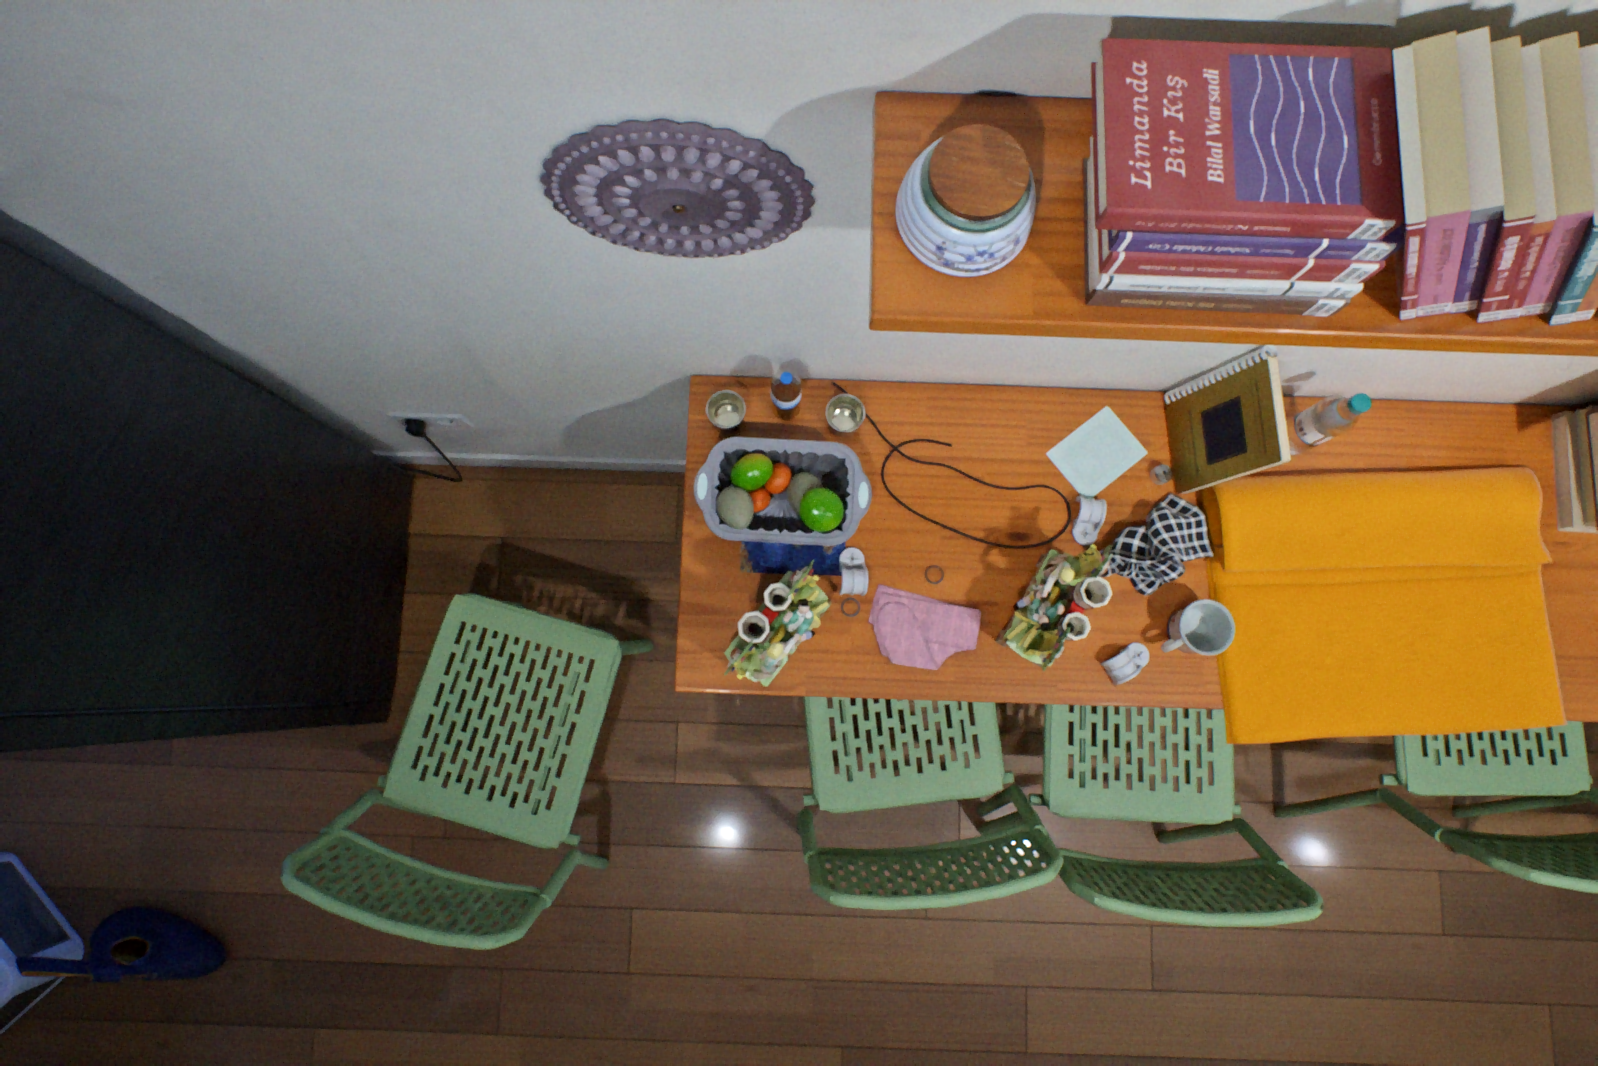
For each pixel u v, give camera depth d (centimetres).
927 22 79.0
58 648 124.8
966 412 169.5
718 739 234.4
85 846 230.7
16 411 116.7
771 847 230.5
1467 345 85.6
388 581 227.4
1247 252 74.7
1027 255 85.4
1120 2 75.8
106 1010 225.0
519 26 81.2
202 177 107.9
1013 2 76.3
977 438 168.7
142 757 233.9
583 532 242.3
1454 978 225.6
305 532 187.5
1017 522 166.4
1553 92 68.4
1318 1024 224.1
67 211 117.0
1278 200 70.2
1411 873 229.3
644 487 244.0
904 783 189.0
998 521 166.5
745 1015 224.6
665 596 239.8
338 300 142.3
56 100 94.1
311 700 192.1
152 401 141.4
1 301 114.0
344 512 203.7
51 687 123.8
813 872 165.7
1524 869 157.8
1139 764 233.3
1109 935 227.2
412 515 243.0
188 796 232.4
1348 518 161.8
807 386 170.2
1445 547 161.7
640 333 152.0
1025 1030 224.0
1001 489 167.3
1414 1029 223.9
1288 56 72.0
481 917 164.1
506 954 226.8
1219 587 164.3
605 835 231.0
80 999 225.4
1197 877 172.6
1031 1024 224.2
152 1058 223.4
